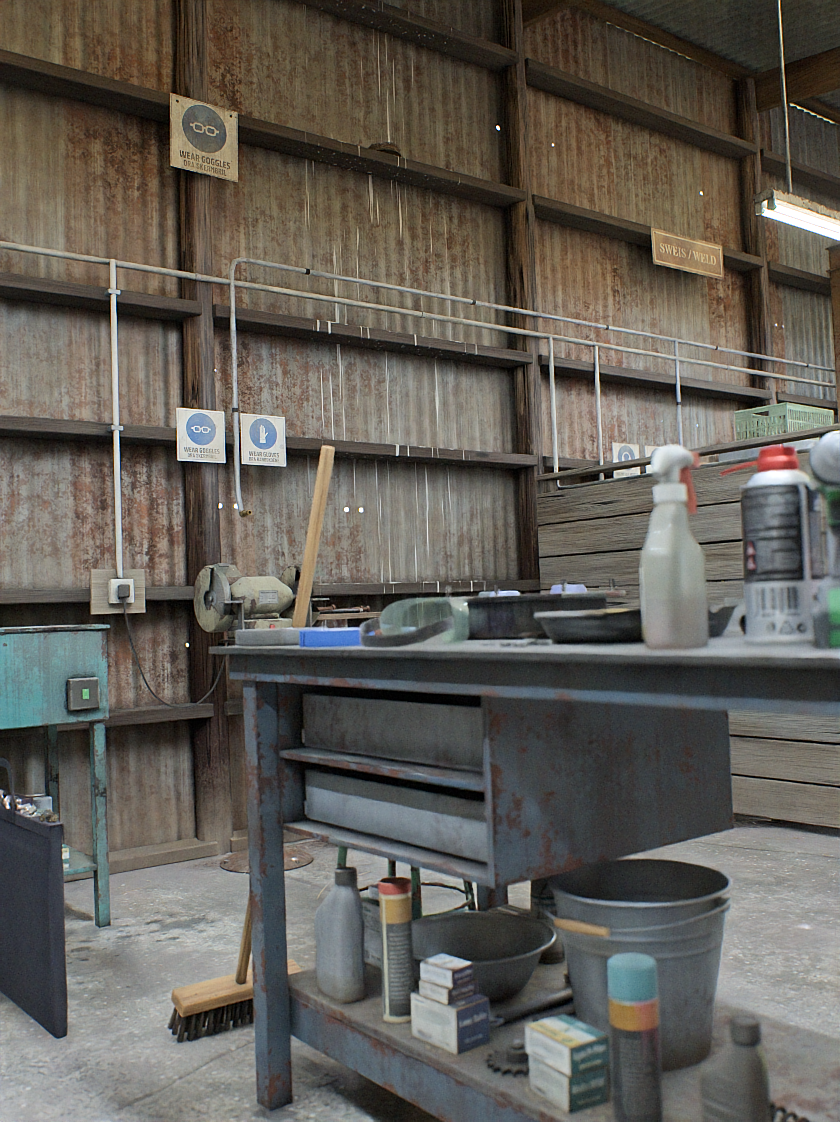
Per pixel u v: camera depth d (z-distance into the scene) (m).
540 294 5.539
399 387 4.935
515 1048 1.611
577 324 5.685
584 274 5.742
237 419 4.238
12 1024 2.430
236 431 4.231
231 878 3.733
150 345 4.223
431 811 1.726
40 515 3.916
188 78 4.241
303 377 4.641
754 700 1.122
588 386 5.719
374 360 4.873
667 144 6.240
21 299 3.889
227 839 4.142
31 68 3.822
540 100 5.596
